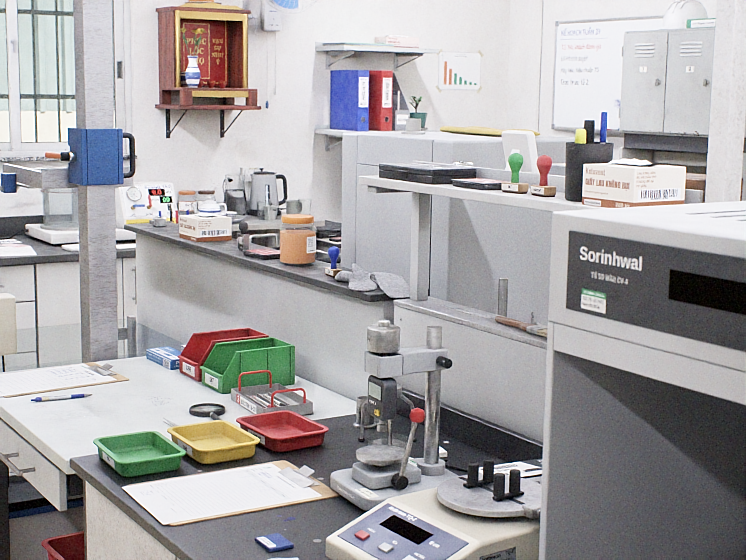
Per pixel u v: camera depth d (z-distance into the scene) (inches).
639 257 54.03
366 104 247.84
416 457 92.99
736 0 73.07
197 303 142.18
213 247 135.61
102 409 108.28
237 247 135.91
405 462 81.40
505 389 93.27
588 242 56.79
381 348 81.10
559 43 263.85
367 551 69.68
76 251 203.34
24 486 131.07
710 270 50.56
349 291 109.32
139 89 233.62
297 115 252.98
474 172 95.99
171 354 125.94
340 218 262.23
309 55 252.50
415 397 102.36
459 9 271.27
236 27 238.49
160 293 151.74
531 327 91.86
